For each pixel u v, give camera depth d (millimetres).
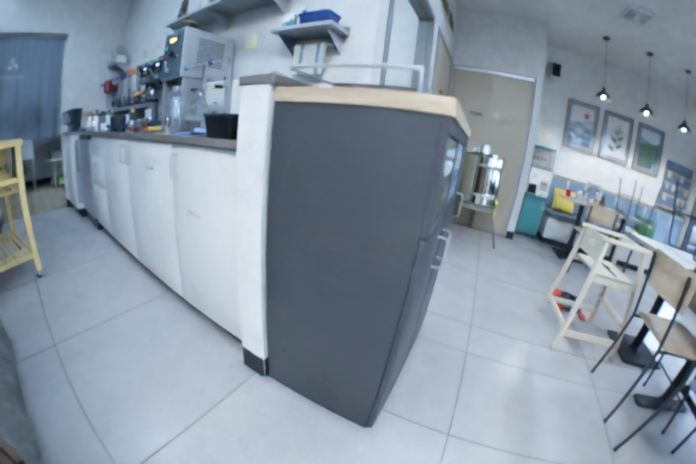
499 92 2982
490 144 3211
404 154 587
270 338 961
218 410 829
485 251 2774
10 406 349
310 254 772
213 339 1176
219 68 1469
